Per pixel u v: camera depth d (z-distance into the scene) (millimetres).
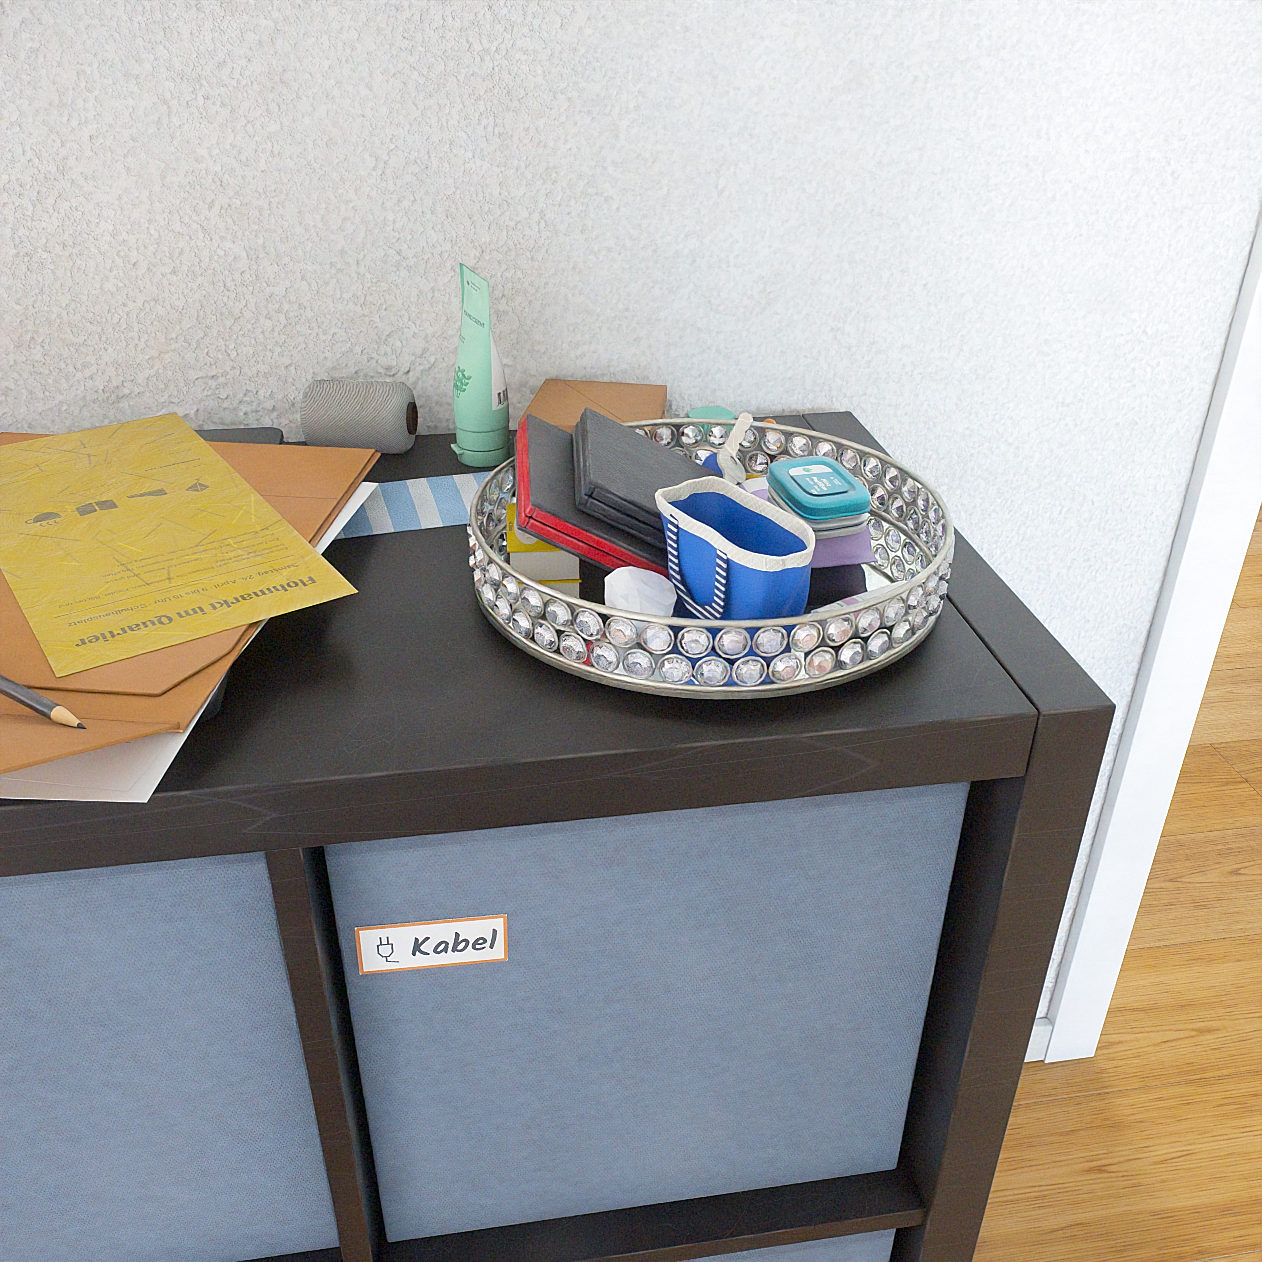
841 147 811
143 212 763
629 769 534
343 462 734
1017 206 851
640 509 608
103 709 511
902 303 874
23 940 571
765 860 618
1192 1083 1310
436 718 548
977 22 784
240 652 554
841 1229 749
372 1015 630
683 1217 747
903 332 886
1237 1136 1253
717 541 541
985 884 630
